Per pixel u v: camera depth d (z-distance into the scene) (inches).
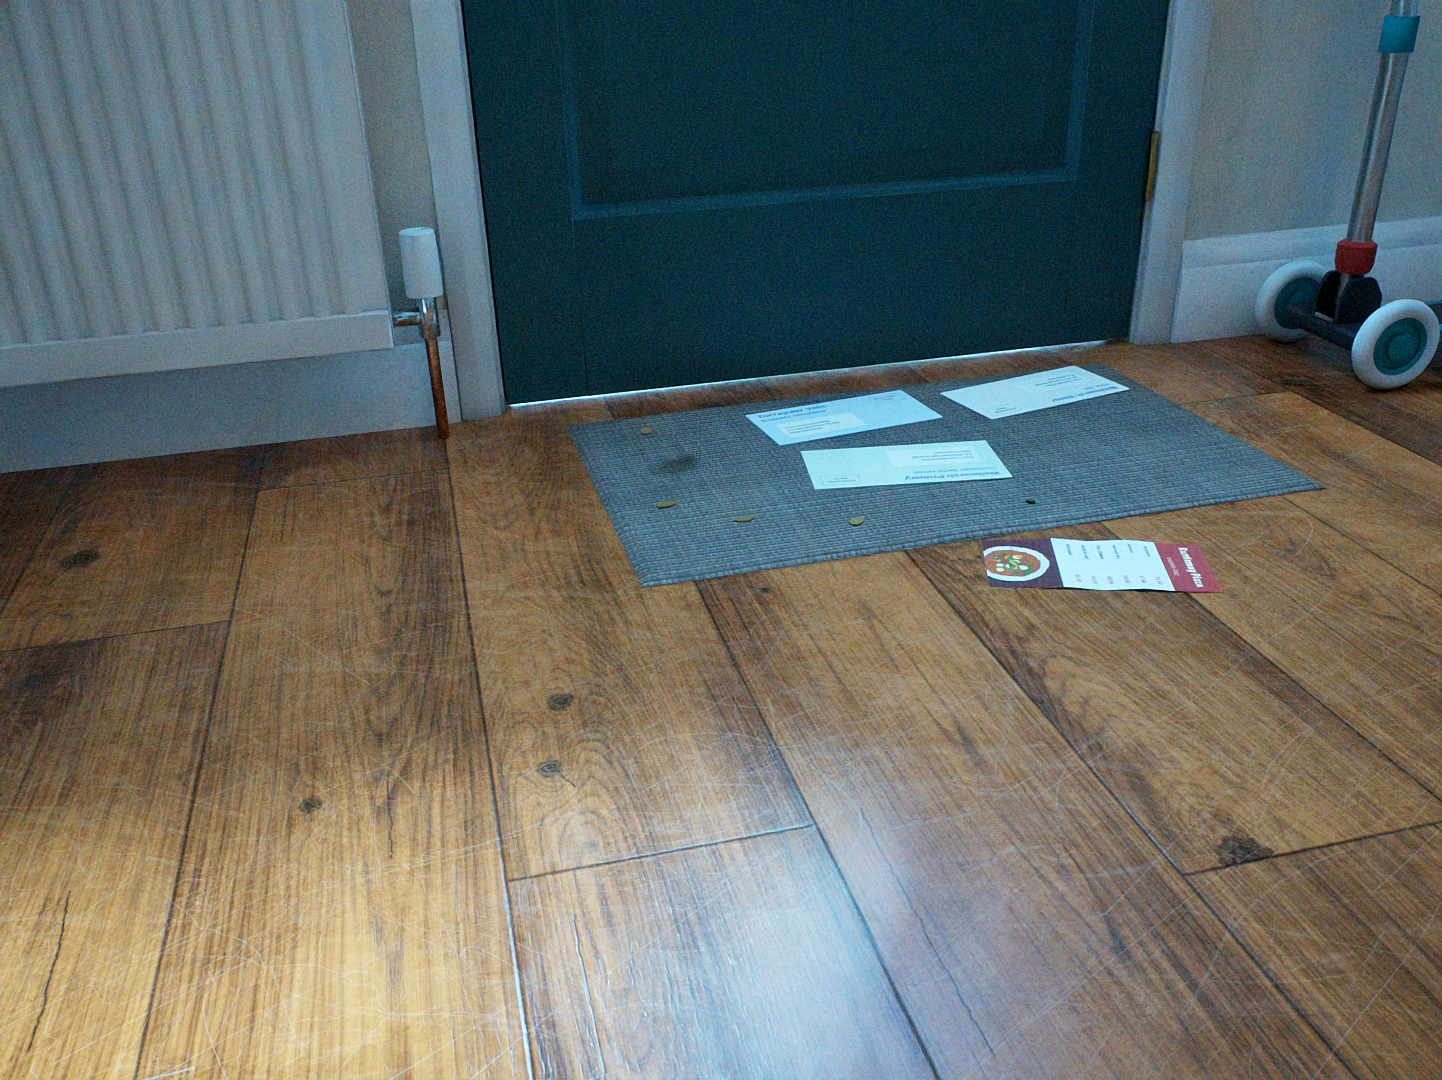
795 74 61.01
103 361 54.55
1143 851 33.10
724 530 50.75
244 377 59.80
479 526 52.22
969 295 68.09
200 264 54.05
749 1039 27.91
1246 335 72.39
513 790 36.20
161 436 60.04
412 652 43.27
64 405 58.37
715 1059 27.45
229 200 53.11
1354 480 53.88
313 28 51.09
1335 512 51.11
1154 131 66.60
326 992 29.50
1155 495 52.60
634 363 65.13
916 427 60.35
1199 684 40.11
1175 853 32.99
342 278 55.53
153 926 31.63
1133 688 40.01
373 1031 28.41
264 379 60.07
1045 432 59.33
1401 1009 28.15
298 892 32.60
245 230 53.73
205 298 54.69
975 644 42.69
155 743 38.82
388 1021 28.66
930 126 63.73
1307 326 67.22
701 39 59.27
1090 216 67.81
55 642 44.58
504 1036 28.18
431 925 31.38
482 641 43.80
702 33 59.17
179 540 51.83
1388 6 66.72
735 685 40.83
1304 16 65.82
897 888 32.10
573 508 53.57
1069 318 70.15
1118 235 68.70
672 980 29.53
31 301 52.88
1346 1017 27.99
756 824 34.53
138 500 55.64
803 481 54.95
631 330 64.34
